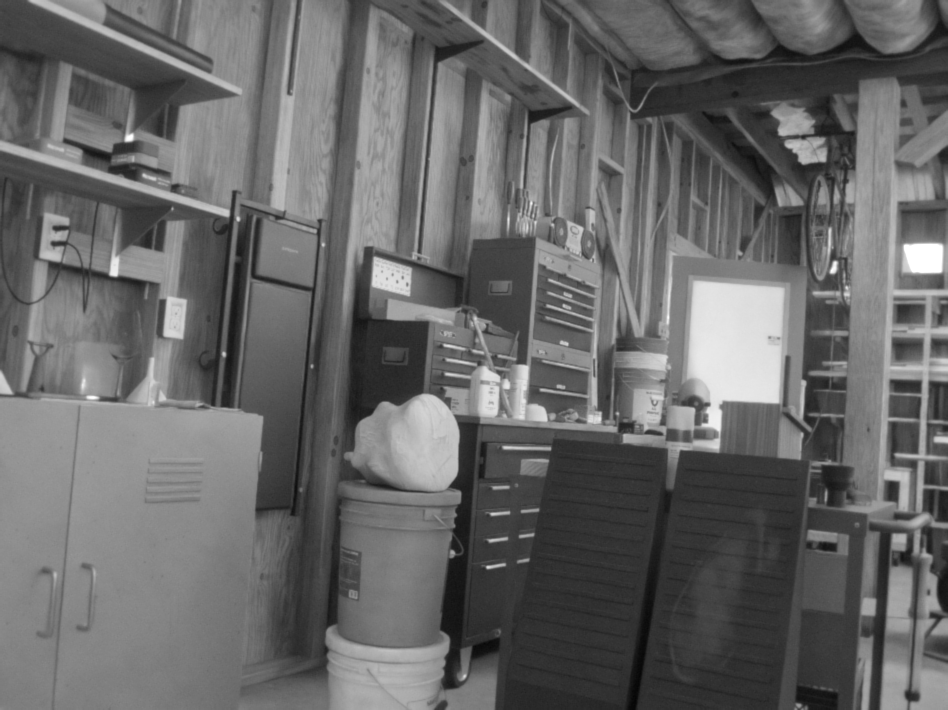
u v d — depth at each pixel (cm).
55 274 242.4
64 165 204.2
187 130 267.5
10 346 229.9
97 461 192.6
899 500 716.3
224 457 223.3
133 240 243.7
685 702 186.6
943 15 423.2
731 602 189.2
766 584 187.4
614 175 548.7
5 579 175.2
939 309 737.3
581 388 414.7
